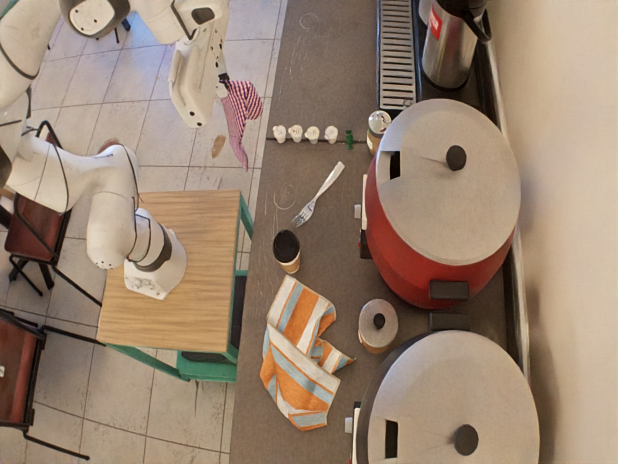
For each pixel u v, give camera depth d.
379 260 0.844
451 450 0.580
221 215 1.242
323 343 0.950
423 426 0.598
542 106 0.808
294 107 1.187
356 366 0.933
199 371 1.678
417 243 0.717
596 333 0.570
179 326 1.126
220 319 1.131
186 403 1.774
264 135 2.254
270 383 0.913
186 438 1.718
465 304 0.973
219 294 1.156
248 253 2.020
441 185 0.735
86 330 1.896
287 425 0.891
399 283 0.826
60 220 1.634
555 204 0.746
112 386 1.798
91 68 2.534
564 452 0.630
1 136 0.576
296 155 1.130
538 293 0.812
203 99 0.561
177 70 0.523
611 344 0.524
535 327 0.816
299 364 0.922
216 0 0.484
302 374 0.910
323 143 1.140
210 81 0.582
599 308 0.567
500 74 1.088
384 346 0.843
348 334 0.959
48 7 0.515
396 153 0.855
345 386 0.918
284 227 1.057
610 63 0.536
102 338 1.115
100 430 1.722
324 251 1.032
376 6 1.326
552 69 0.752
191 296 1.156
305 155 1.129
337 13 1.319
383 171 0.773
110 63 2.533
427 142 0.769
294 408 0.895
